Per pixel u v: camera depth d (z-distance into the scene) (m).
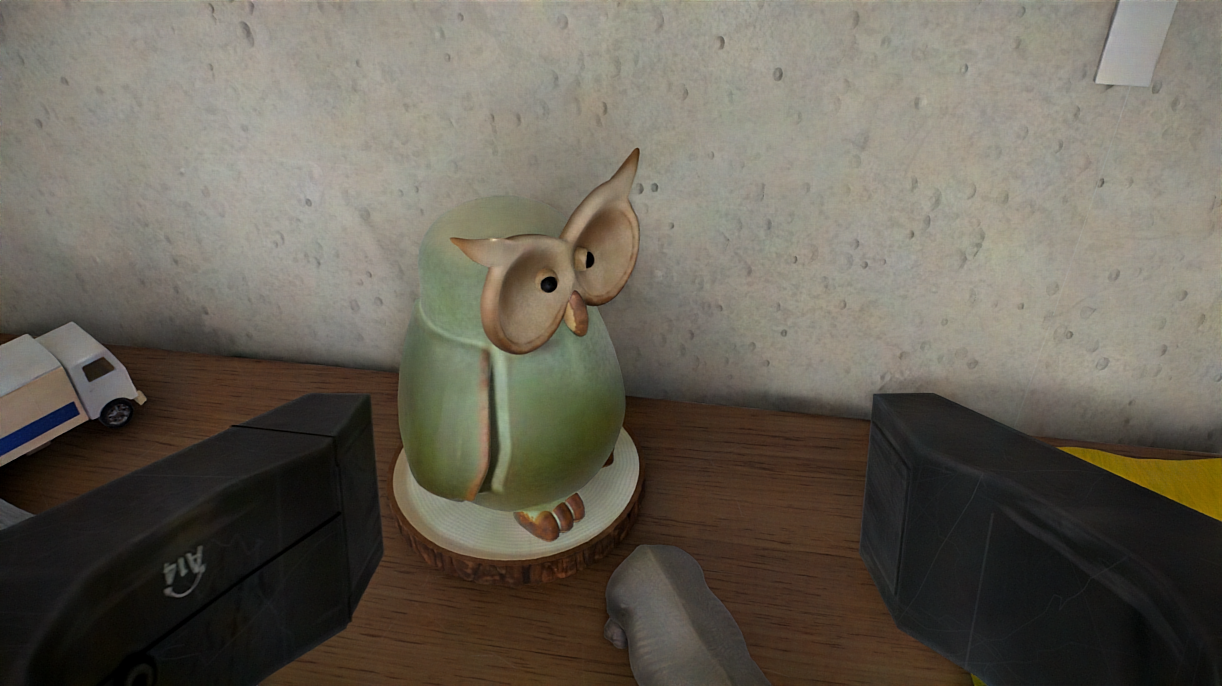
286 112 0.434
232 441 0.108
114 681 0.081
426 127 0.427
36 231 0.507
